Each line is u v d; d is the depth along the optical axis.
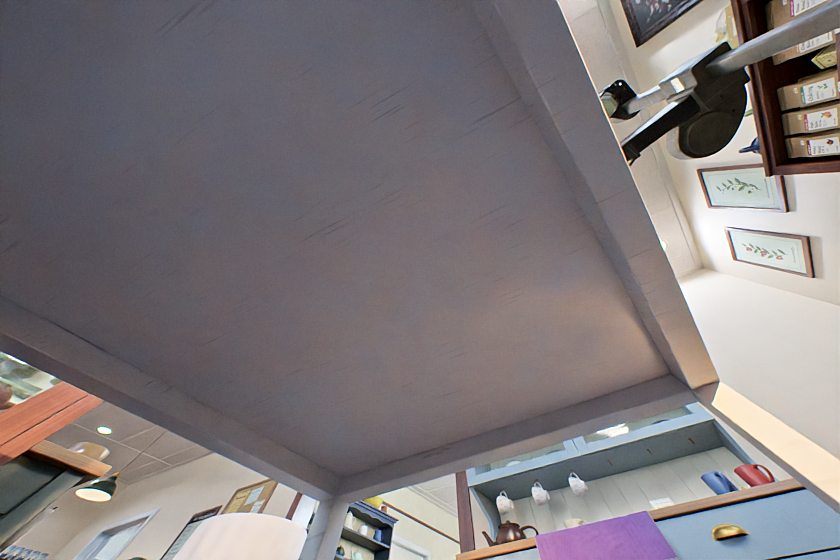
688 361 0.446
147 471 4.106
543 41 0.250
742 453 1.253
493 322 0.456
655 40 1.650
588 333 0.471
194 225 0.368
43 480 0.788
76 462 0.829
